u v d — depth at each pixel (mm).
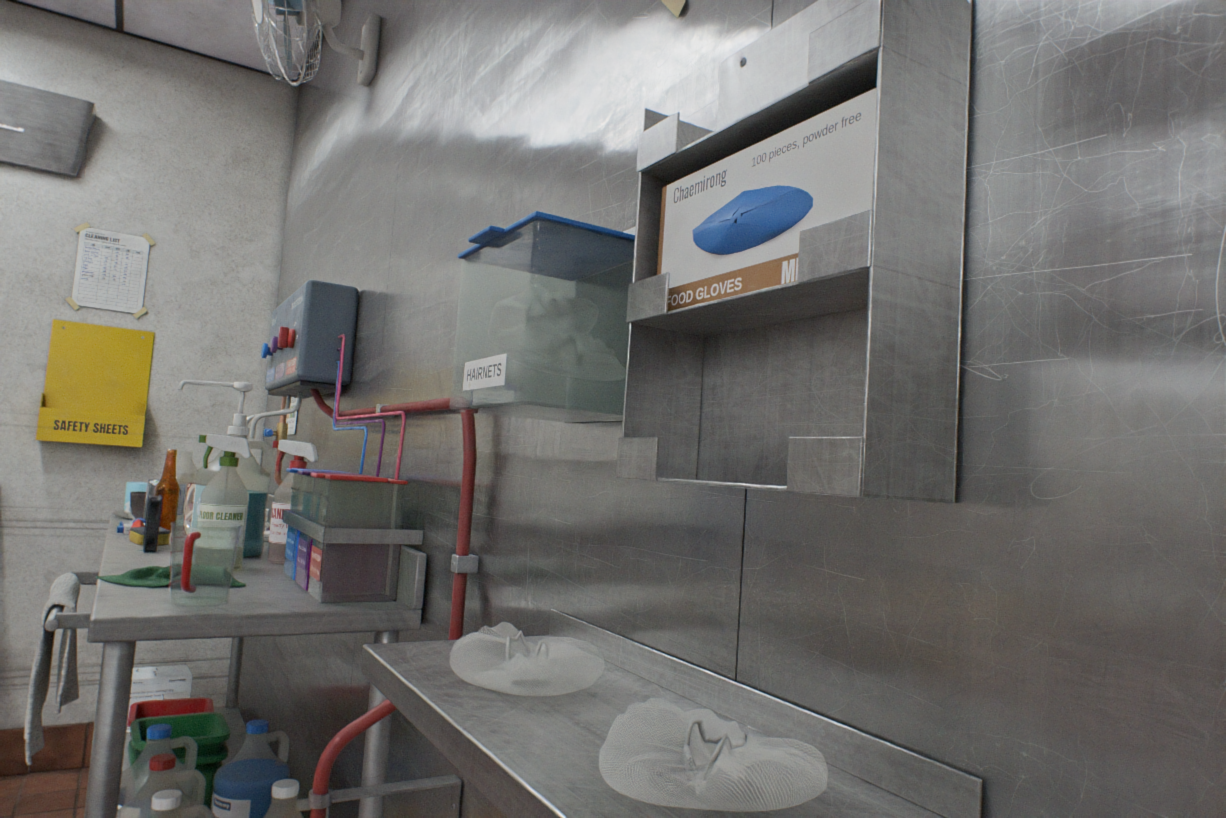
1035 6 500
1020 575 472
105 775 1118
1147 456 420
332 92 2582
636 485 833
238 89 3139
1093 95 463
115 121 2924
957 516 511
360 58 2084
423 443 1442
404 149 1755
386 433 1654
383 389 1708
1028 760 457
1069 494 452
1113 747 420
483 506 1176
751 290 592
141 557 1696
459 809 1142
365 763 1310
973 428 508
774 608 644
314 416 2311
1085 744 432
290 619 1228
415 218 1627
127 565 1576
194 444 3022
